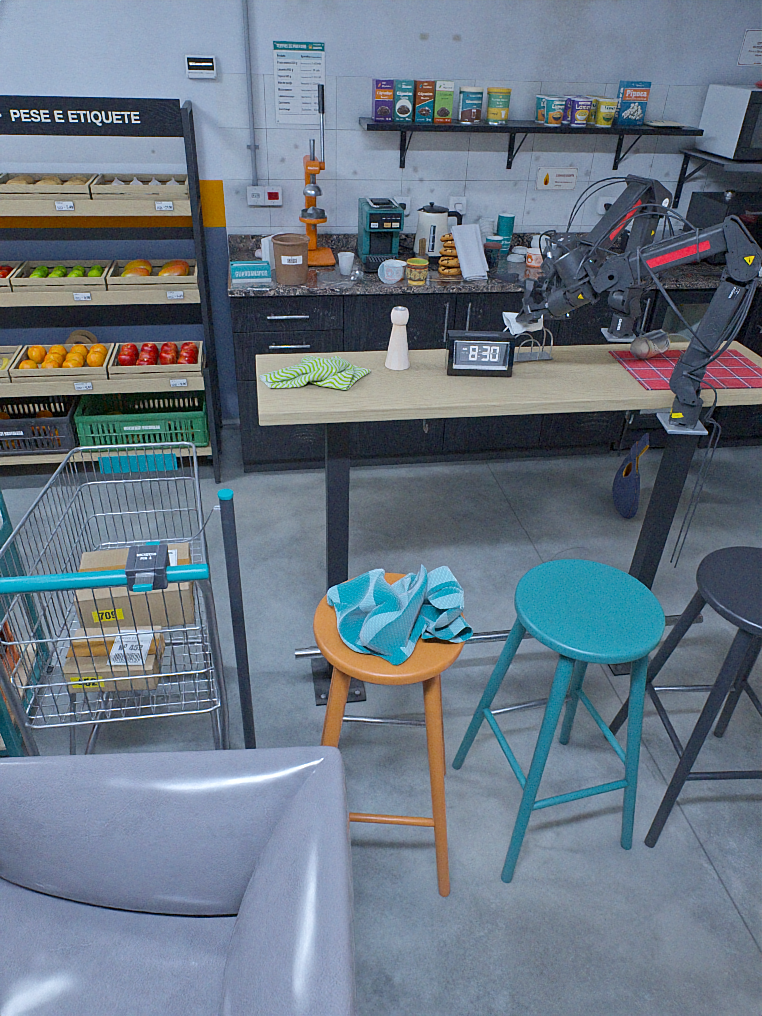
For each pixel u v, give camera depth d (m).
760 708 1.955
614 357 1.990
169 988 1.168
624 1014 1.599
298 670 2.411
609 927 1.753
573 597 1.631
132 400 3.473
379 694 2.336
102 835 1.210
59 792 1.221
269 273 2.946
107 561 1.856
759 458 3.720
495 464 3.584
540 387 1.813
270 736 2.186
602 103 3.070
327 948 1.010
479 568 2.894
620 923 1.761
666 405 1.808
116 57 2.879
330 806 1.191
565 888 1.829
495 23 3.015
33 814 1.217
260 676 2.384
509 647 1.773
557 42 3.089
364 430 3.340
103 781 1.230
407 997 1.613
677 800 2.048
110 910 1.291
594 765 2.137
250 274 2.932
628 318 2.069
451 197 3.332
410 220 3.403
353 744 2.172
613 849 1.920
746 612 1.604
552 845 1.924
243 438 3.266
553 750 2.177
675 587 2.834
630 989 1.641
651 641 1.517
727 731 2.257
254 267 2.920
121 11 2.800
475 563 2.920
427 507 3.246
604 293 3.148
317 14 2.903
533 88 3.173
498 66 3.105
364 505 3.244
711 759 2.168
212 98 3.007
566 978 1.656
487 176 3.348
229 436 3.735
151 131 2.767
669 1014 1.602
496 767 2.120
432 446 3.445
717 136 3.205
